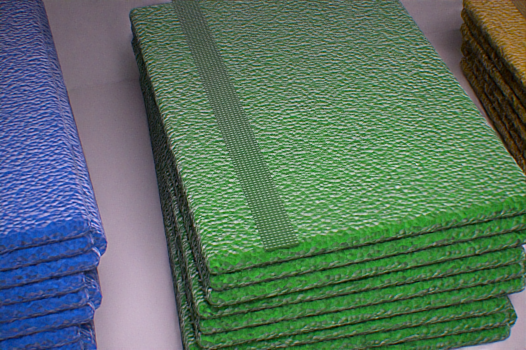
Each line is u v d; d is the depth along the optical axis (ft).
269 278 1.368
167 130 1.563
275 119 1.562
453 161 1.462
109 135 1.945
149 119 1.810
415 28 1.735
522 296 1.573
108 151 1.907
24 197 1.335
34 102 1.497
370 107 1.572
